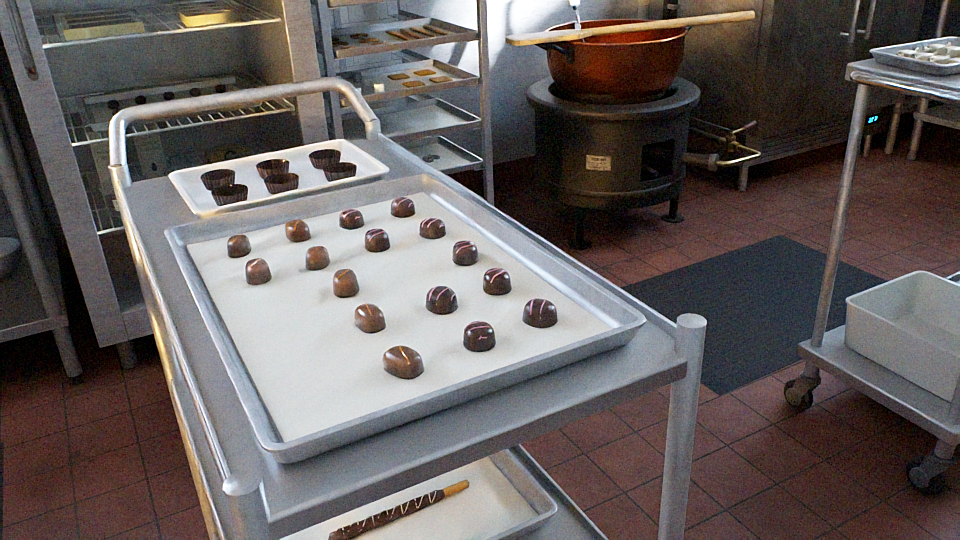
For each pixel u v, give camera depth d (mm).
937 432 1576
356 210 912
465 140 3216
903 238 2798
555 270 774
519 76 3224
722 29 3065
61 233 2598
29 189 2436
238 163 1098
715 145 3259
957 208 3020
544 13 3167
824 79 3115
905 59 1459
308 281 794
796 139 3244
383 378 635
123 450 1891
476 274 795
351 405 603
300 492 526
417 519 942
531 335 685
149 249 889
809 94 3106
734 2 2977
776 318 2325
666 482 724
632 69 2532
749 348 2186
